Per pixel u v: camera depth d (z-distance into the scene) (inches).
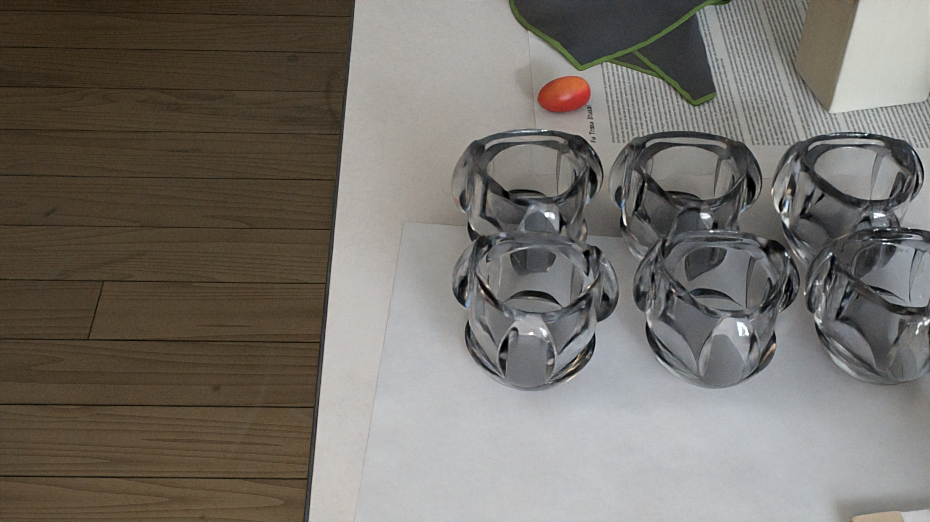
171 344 72.53
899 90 40.50
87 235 78.77
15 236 78.54
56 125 86.41
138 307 74.53
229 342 72.76
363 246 35.68
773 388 32.34
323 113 88.13
